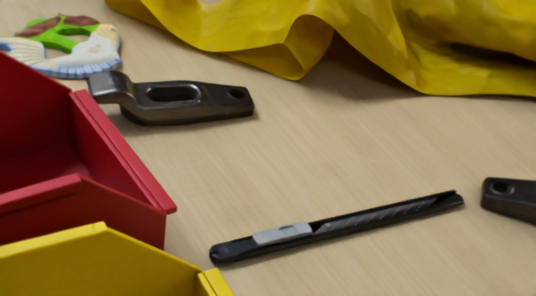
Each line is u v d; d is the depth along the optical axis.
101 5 0.613
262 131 0.530
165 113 0.516
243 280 0.439
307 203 0.487
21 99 0.461
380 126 0.548
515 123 0.567
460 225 0.488
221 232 0.462
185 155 0.505
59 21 0.580
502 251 0.477
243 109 0.533
